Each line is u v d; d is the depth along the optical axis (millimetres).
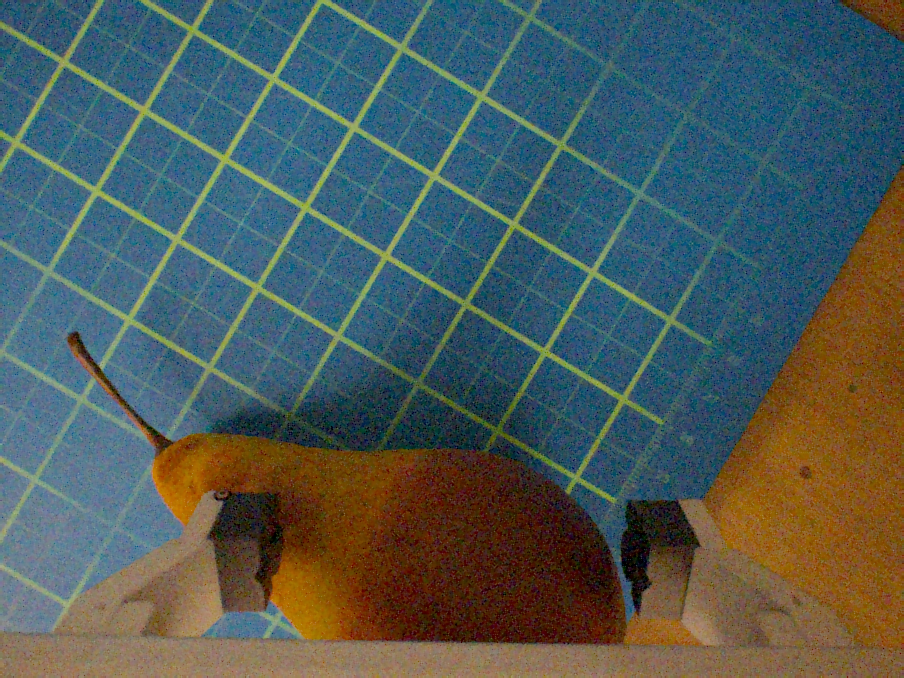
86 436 190
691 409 194
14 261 189
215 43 189
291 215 190
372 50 190
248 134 190
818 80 193
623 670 92
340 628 136
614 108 192
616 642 140
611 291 193
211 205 190
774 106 193
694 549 129
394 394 192
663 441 194
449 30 190
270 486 157
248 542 129
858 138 194
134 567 120
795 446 198
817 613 112
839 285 197
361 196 191
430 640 124
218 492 141
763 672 92
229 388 191
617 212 192
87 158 189
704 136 193
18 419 190
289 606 152
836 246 194
